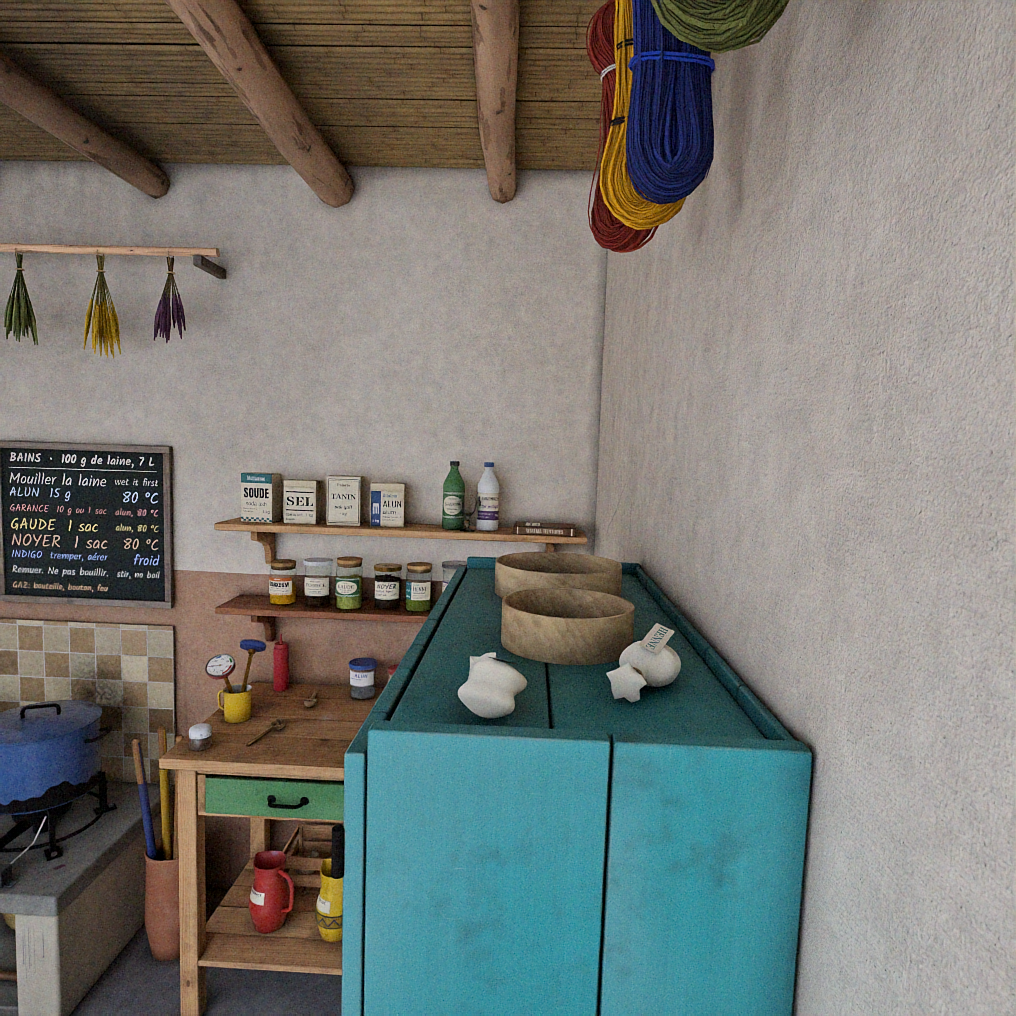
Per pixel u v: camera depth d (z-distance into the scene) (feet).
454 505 7.437
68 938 6.476
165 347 7.868
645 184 1.963
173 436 7.961
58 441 8.026
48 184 7.752
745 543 2.388
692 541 3.160
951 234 1.257
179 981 7.007
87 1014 6.574
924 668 1.291
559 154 7.076
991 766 1.098
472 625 3.067
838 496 1.679
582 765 1.757
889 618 1.422
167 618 8.173
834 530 1.694
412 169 7.566
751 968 1.790
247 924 6.963
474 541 7.927
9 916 7.370
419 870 1.803
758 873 1.765
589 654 2.561
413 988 1.836
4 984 6.738
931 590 1.278
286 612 7.411
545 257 7.592
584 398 7.719
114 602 8.086
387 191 7.598
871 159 1.573
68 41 5.338
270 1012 6.667
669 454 3.759
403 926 1.820
